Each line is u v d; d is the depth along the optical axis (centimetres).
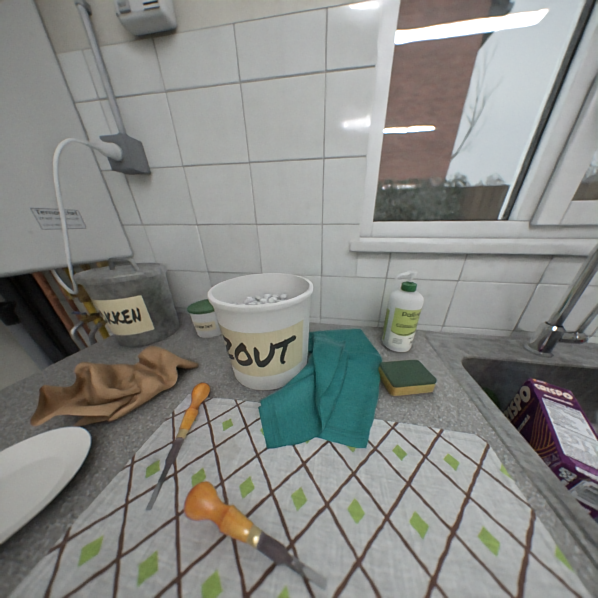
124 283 44.5
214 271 63.9
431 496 23.1
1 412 33.7
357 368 43.1
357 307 61.2
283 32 38.5
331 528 20.7
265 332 31.0
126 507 22.3
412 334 46.5
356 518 21.4
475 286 53.0
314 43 38.4
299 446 28.3
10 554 19.2
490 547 19.4
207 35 40.4
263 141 46.6
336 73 39.8
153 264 56.2
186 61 42.7
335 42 37.9
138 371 36.1
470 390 37.2
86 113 50.1
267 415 31.8
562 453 28.1
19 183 41.3
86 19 40.8
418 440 29.0
